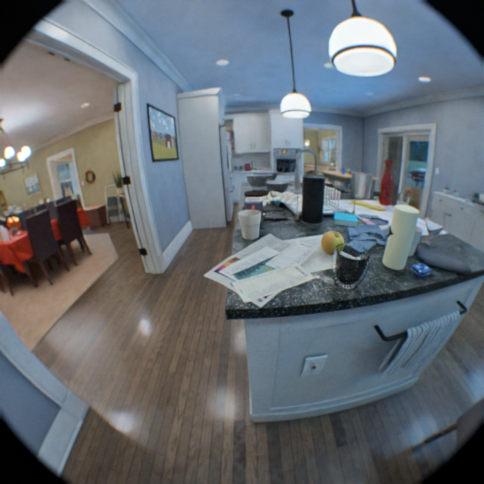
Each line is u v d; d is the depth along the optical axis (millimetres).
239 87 3263
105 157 3834
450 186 2306
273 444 645
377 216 833
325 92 3374
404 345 415
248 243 664
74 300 1650
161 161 2232
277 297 404
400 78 1954
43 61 882
